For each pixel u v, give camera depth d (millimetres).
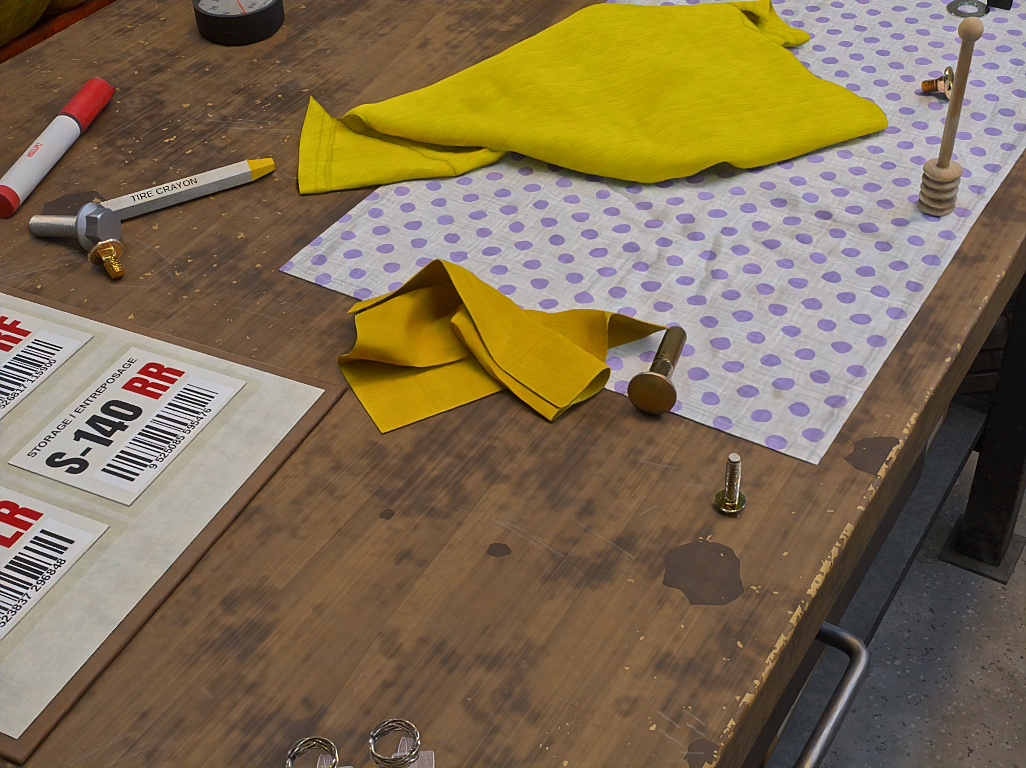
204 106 883
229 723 521
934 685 1495
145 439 636
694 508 597
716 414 641
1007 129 822
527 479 614
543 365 656
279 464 624
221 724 521
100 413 651
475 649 543
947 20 930
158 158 836
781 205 770
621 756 504
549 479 614
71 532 593
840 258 729
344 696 529
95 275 746
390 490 612
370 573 576
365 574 575
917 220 753
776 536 583
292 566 580
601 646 542
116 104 889
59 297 732
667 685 527
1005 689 1488
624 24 901
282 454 628
